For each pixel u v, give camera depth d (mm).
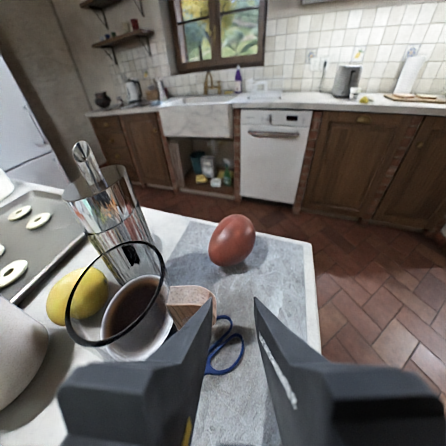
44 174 1691
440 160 1038
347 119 1129
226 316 194
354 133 1157
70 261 278
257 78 1668
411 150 1074
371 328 928
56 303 171
